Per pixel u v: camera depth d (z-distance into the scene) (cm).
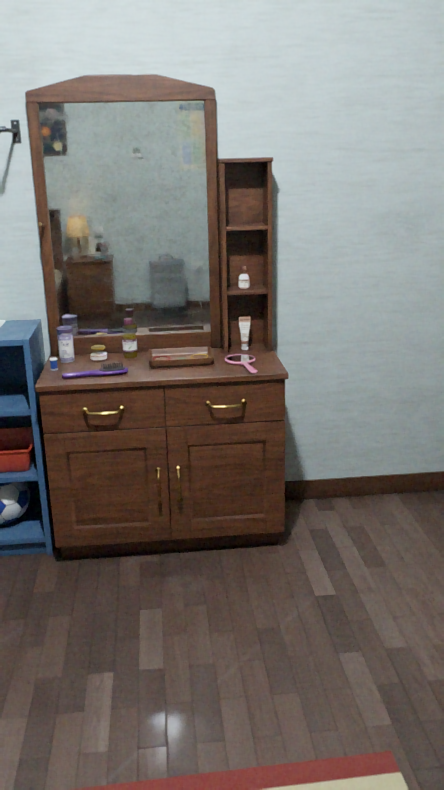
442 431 315.1
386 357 301.7
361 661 217.0
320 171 275.1
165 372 257.6
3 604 248.8
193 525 270.4
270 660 218.4
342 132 271.4
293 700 202.4
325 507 310.2
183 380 250.8
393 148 275.1
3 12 248.0
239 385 254.6
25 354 252.6
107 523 267.6
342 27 259.9
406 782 175.4
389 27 261.5
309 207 279.0
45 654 223.4
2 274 275.7
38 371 268.0
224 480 265.9
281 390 256.8
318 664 216.2
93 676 213.5
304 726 193.2
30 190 267.1
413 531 289.2
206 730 192.6
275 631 231.4
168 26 254.4
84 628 235.2
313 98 266.6
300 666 215.5
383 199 280.8
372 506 310.1
